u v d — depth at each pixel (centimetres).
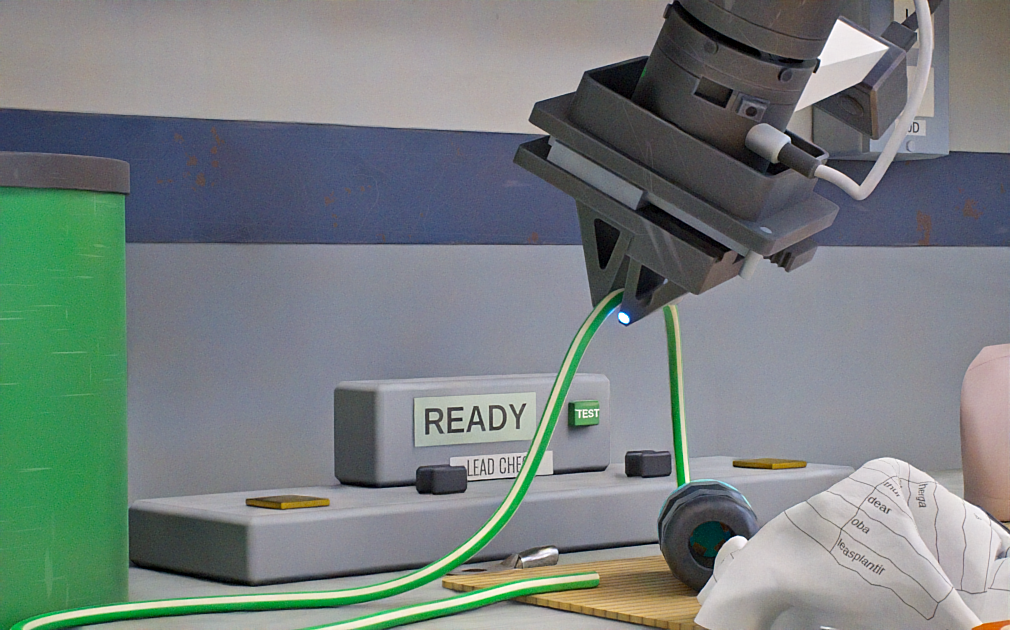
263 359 110.0
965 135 142.1
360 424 100.0
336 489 99.3
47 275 78.0
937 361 140.7
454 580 87.1
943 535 69.5
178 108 107.0
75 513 79.1
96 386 80.2
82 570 79.4
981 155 143.1
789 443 132.7
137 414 105.8
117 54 105.0
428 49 116.1
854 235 136.0
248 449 109.5
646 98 82.0
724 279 83.5
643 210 82.7
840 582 67.6
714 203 80.8
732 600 69.2
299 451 111.4
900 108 93.6
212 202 108.2
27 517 77.5
